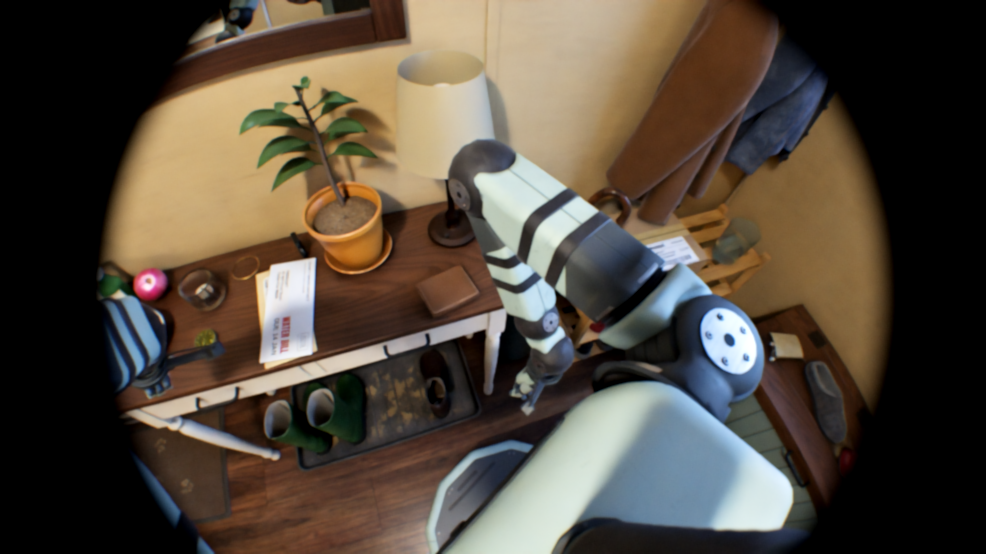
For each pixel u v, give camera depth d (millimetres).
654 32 688
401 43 566
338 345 675
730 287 1445
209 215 696
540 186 362
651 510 194
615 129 895
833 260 1045
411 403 1395
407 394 1414
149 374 361
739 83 645
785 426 951
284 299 717
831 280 1068
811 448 908
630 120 884
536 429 1369
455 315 723
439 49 556
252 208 726
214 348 400
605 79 757
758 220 1300
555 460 226
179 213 660
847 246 983
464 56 560
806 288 1170
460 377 1464
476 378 1469
